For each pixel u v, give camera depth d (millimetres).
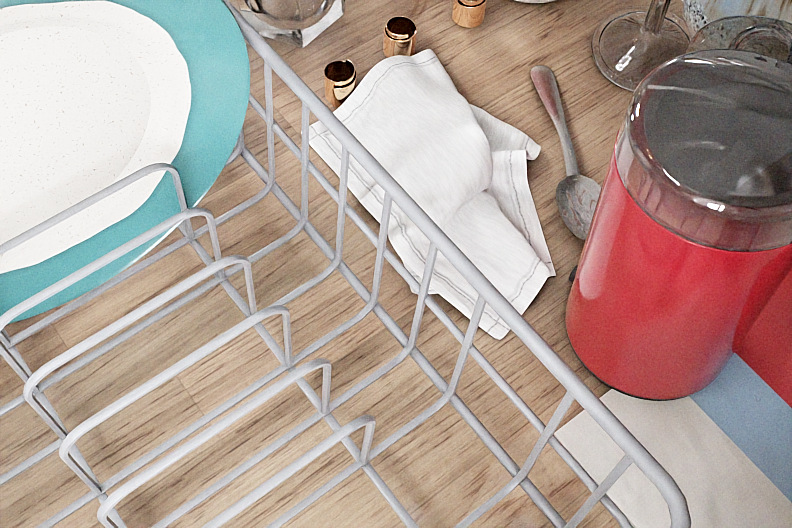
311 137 528
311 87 550
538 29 581
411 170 493
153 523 414
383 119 523
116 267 450
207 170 440
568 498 426
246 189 510
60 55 346
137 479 325
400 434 415
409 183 494
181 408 443
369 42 570
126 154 412
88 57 356
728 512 422
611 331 414
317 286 480
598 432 440
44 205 402
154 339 461
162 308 470
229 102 413
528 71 562
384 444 412
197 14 361
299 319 470
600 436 439
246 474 427
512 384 455
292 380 347
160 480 424
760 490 428
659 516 420
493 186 515
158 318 442
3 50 328
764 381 457
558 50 572
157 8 348
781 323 474
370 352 461
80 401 443
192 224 497
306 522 417
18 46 330
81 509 416
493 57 567
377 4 588
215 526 318
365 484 427
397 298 478
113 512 396
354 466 407
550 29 581
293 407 445
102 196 387
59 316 441
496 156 500
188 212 385
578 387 320
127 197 427
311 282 454
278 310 366
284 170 518
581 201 510
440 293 472
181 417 441
